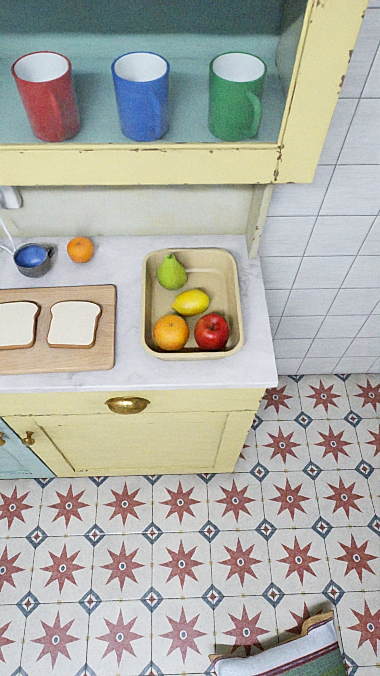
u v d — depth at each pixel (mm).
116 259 1078
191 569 1506
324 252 1226
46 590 1467
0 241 1100
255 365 937
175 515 1593
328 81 510
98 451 1351
